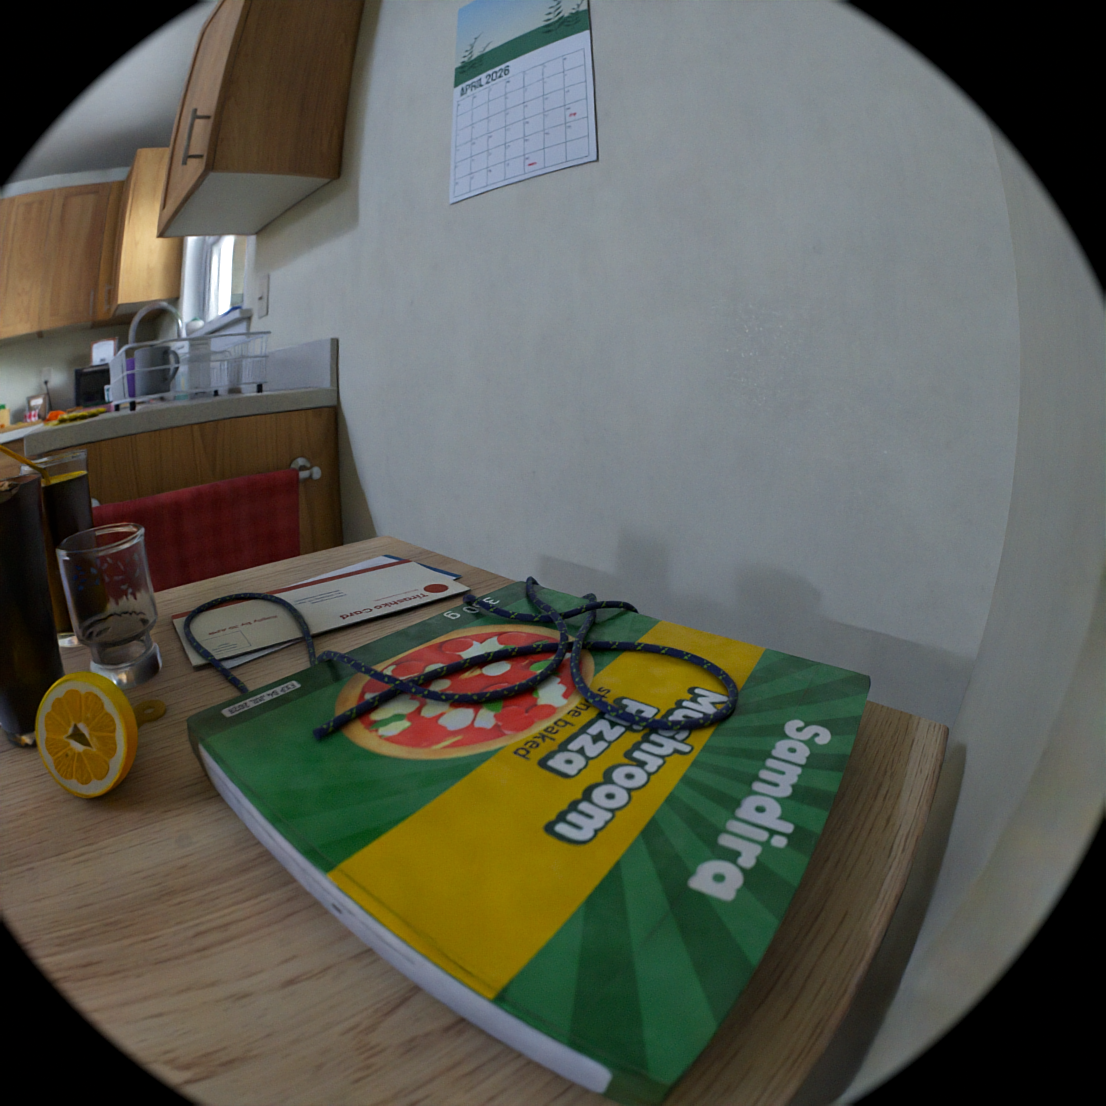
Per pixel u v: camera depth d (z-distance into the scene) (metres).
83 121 1.303
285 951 0.156
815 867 0.194
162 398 1.905
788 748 0.231
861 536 0.484
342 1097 0.101
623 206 0.577
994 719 0.215
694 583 0.632
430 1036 0.130
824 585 0.521
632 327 0.614
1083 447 0.121
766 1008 0.132
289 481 0.985
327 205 1.017
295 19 0.721
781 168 0.436
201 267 1.958
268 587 0.501
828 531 0.508
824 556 0.516
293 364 1.181
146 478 0.847
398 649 0.327
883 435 0.447
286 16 0.703
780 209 0.454
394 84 0.797
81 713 0.205
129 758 0.215
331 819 0.191
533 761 0.232
